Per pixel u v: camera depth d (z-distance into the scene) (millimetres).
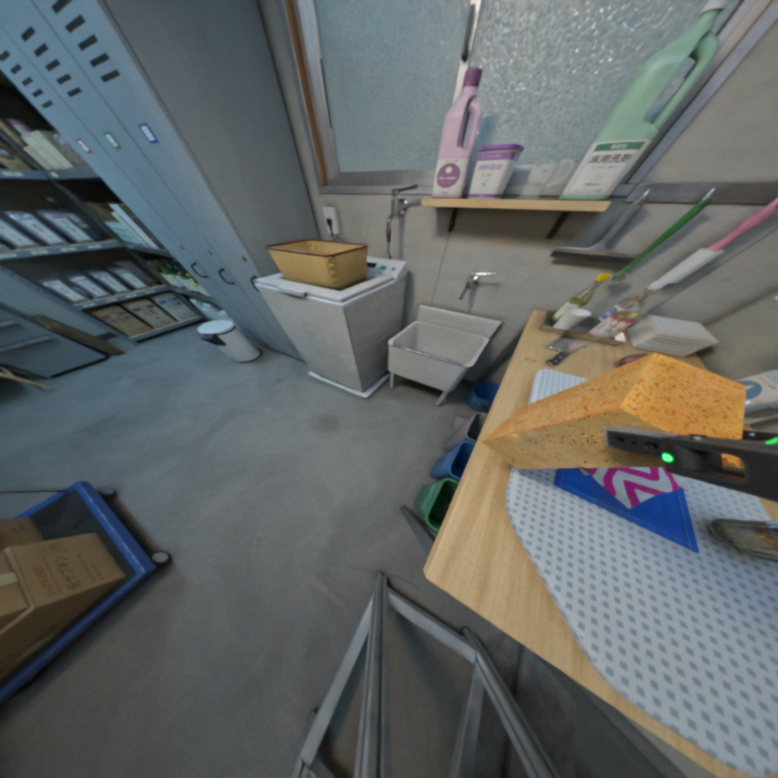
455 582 258
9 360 1405
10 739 550
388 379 1636
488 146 522
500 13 453
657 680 174
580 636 193
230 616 713
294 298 829
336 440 1226
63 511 818
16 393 1490
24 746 543
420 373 1126
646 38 410
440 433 1268
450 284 982
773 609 205
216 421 1321
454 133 540
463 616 717
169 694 601
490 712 582
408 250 941
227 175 694
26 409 1382
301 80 653
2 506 956
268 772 521
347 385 1441
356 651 588
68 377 1623
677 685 173
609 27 416
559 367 584
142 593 752
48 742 548
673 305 682
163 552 822
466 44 489
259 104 665
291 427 1292
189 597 746
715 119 422
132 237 1407
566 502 275
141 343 1996
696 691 171
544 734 497
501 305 952
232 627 695
